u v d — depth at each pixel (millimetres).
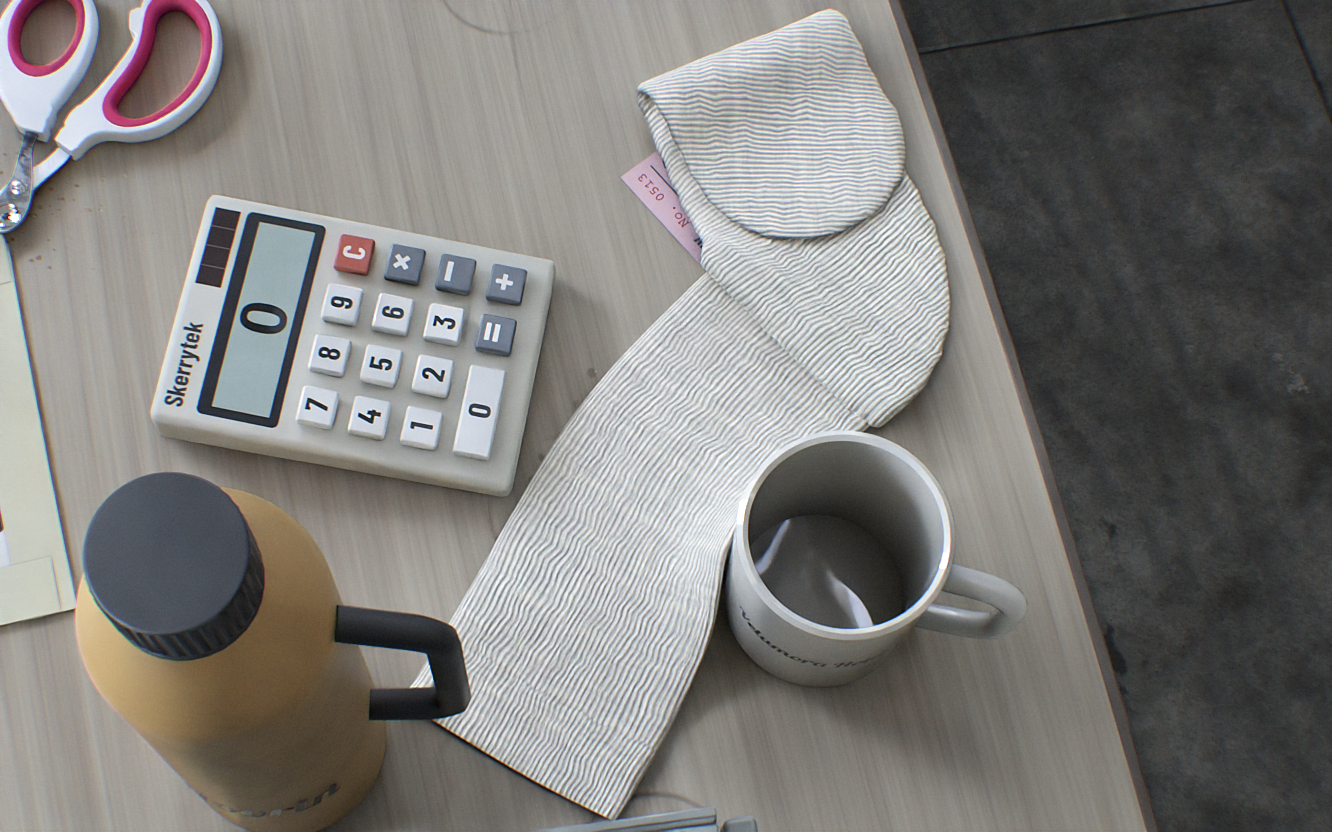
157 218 896
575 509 852
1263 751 1762
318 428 843
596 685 827
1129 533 1827
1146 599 1807
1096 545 1822
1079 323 1895
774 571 844
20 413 861
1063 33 2001
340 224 874
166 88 918
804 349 867
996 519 861
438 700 733
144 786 811
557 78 925
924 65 1982
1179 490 1842
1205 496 1841
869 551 848
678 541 846
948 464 868
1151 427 1862
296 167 906
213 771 666
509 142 913
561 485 855
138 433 862
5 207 889
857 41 921
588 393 874
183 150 907
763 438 865
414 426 842
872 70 931
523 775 818
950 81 1977
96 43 925
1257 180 1953
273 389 846
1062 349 1886
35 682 824
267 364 849
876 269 892
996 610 789
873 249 895
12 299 879
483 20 934
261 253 865
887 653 802
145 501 574
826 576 844
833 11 923
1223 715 1772
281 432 841
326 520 852
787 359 877
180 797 810
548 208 903
